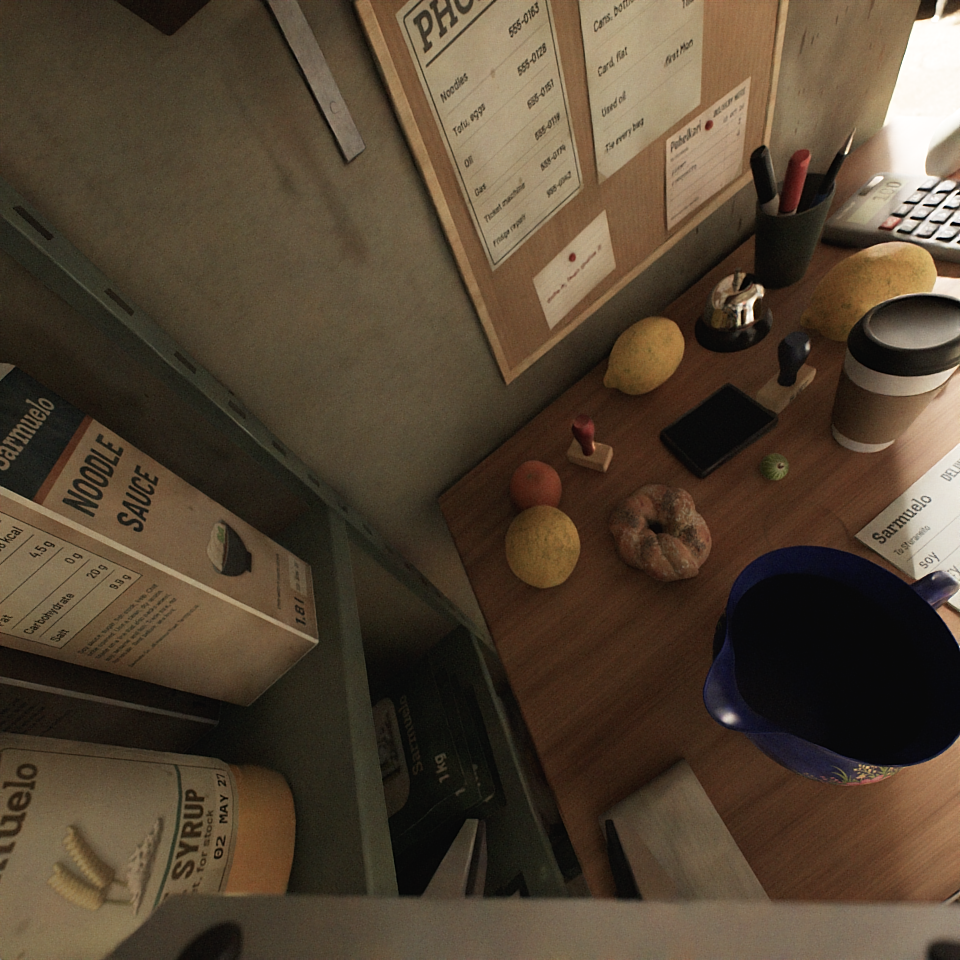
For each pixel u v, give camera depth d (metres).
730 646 0.210
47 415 0.214
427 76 0.300
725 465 0.380
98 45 0.236
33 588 0.200
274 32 0.264
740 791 0.260
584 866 0.276
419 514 0.576
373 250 0.361
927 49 1.759
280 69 0.274
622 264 0.474
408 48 0.287
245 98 0.274
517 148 0.354
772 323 0.435
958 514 0.281
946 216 0.391
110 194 0.272
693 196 0.462
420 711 0.507
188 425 0.374
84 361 0.315
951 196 0.402
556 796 0.305
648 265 0.489
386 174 0.333
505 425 0.552
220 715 0.337
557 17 0.316
